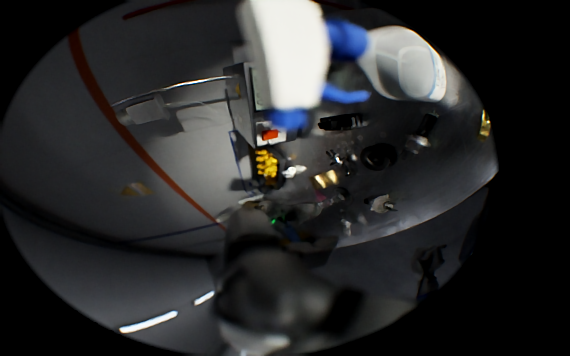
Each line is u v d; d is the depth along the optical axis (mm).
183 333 963
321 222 485
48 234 682
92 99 379
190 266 3363
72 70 237
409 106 120
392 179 191
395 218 195
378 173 217
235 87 320
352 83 183
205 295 2767
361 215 285
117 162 663
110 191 801
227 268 70
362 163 246
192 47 367
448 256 303
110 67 314
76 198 725
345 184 313
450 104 64
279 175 666
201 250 3367
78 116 398
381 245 998
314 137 358
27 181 421
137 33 243
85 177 642
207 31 323
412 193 158
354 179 281
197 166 888
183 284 2457
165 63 390
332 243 121
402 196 177
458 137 72
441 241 415
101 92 375
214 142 780
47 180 515
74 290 451
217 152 846
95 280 839
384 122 170
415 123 124
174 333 845
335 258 1927
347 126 216
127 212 1051
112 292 893
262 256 71
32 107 224
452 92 53
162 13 199
